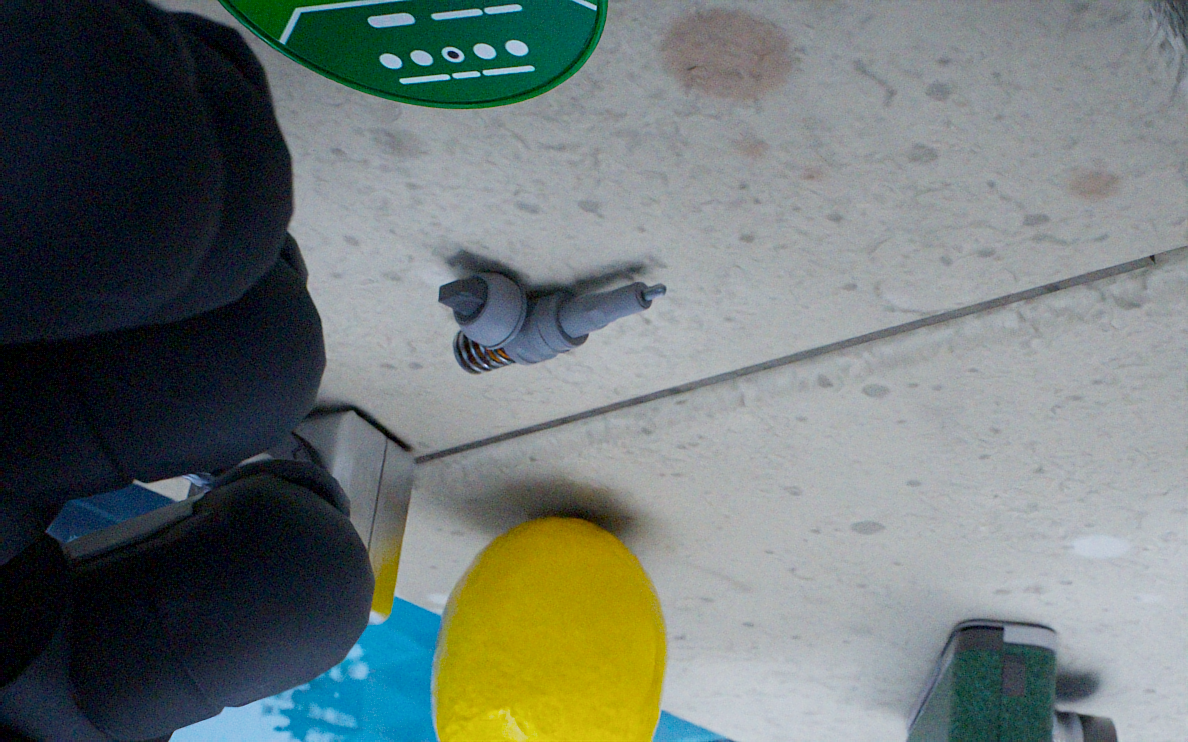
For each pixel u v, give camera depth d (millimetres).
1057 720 472
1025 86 221
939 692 461
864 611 439
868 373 307
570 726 356
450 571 438
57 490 124
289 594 136
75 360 117
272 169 101
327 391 336
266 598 136
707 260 272
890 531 381
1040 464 337
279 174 102
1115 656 457
